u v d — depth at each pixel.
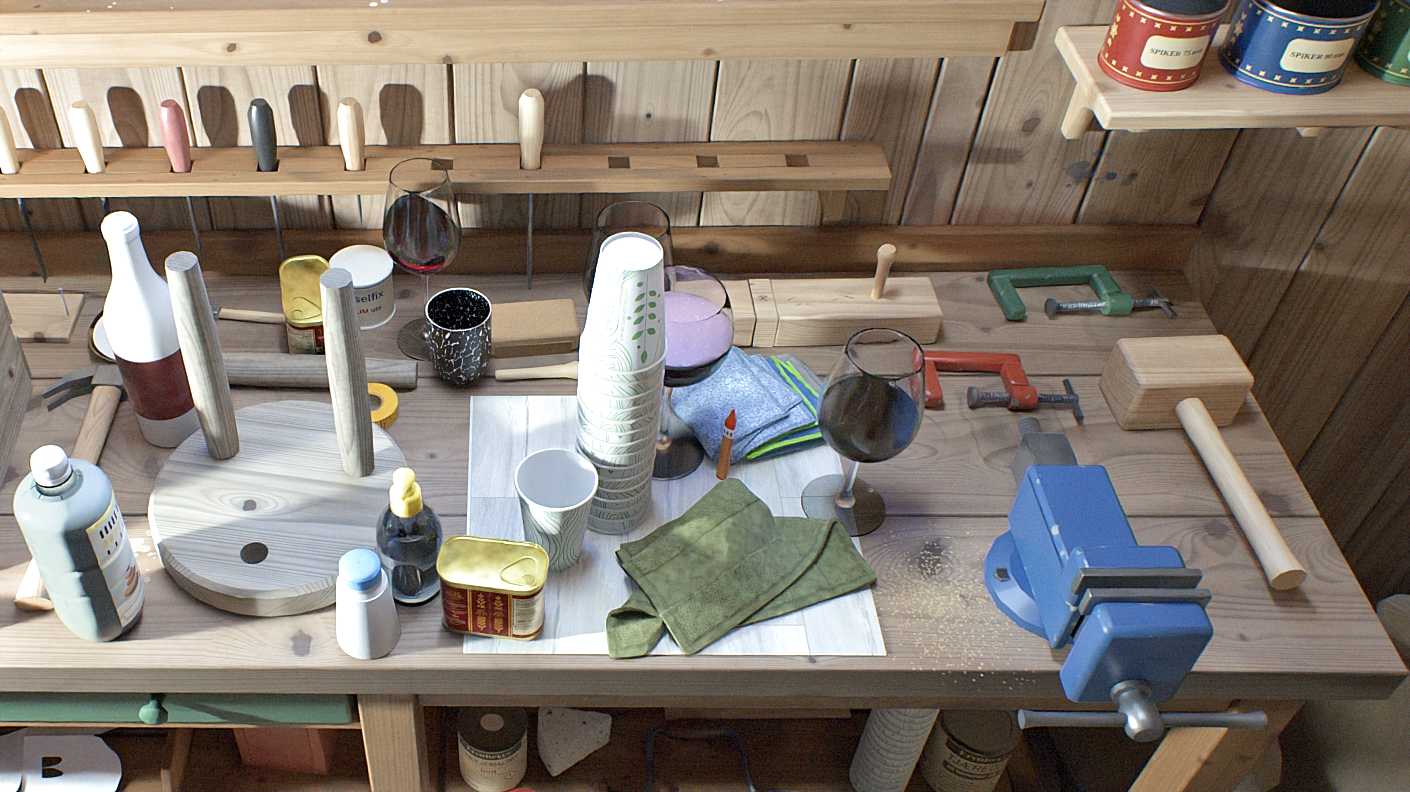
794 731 1.964
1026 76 1.438
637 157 1.487
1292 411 1.793
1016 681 1.221
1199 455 1.389
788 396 1.412
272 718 1.368
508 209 1.586
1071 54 1.359
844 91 1.458
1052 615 1.201
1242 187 1.536
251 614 1.272
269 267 1.632
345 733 1.983
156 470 1.418
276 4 1.358
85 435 1.424
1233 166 1.515
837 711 1.979
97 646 1.260
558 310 1.536
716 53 1.411
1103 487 1.231
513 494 1.377
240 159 1.508
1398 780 1.813
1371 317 1.670
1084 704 1.318
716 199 1.567
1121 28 1.289
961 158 1.515
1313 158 1.505
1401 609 1.797
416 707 1.342
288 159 1.505
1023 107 1.466
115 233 1.253
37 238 1.612
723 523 1.271
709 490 1.373
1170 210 1.560
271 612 1.267
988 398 1.437
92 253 1.623
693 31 1.393
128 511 1.378
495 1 1.349
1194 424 1.360
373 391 1.470
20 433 1.463
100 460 1.430
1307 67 1.265
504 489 1.382
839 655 1.228
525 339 1.509
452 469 1.406
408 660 1.238
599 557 1.315
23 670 1.251
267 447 1.382
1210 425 1.353
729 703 1.334
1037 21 1.391
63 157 1.521
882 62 1.432
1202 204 1.552
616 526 1.329
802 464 1.394
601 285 1.131
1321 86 1.282
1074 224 1.573
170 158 1.487
